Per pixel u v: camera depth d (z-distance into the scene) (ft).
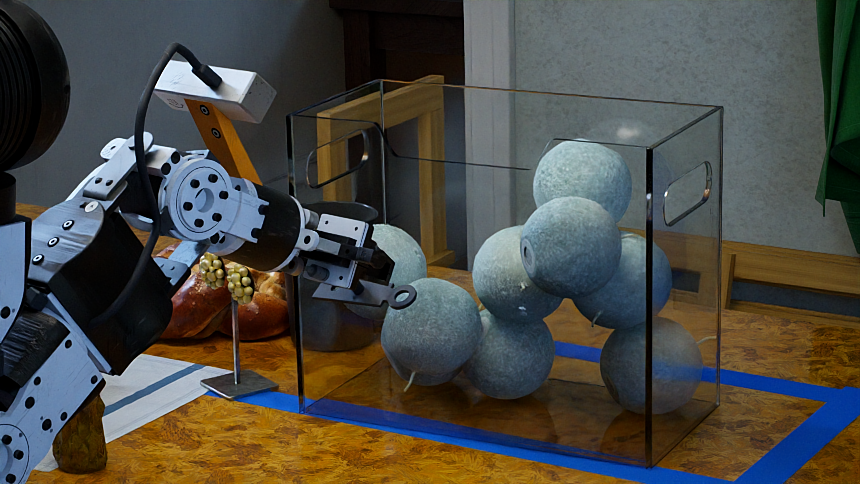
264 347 6.346
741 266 8.210
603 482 5.274
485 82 8.743
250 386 5.982
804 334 6.334
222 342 6.402
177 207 4.395
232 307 5.942
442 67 14.856
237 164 4.588
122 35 11.783
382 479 5.330
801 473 5.298
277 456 5.498
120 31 11.763
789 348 6.215
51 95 3.986
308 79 13.428
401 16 13.261
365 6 13.224
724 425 5.629
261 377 6.051
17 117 3.944
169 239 7.519
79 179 11.615
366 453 5.502
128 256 4.355
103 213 4.297
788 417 5.674
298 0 13.224
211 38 12.495
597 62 8.504
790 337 6.311
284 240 4.651
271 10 12.987
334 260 4.674
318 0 13.416
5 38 3.933
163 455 5.525
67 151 11.500
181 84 4.562
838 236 8.153
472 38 8.722
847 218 7.861
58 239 4.297
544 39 8.602
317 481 5.328
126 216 4.496
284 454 5.510
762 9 8.079
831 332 6.345
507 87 8.681
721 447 5.479
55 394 4.209
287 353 6.288
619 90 8.484
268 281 6.516
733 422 5.649
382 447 5.540
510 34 8.628
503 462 5.418
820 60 7.663
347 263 4.673
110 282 4.304
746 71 8.178
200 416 5.796
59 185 11.477
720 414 5.709
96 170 4.531
